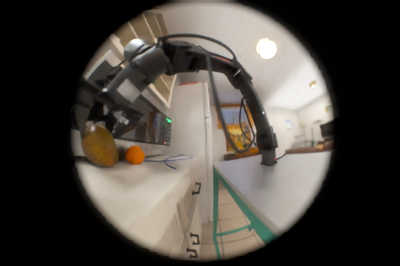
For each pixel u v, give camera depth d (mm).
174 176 108
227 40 500
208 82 1327
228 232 231
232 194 131
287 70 584
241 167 249
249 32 308
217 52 702
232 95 1722
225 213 565
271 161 183
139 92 86
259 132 218
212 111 2134
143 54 54
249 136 1861
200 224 297
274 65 641
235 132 1921
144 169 118
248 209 64
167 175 109
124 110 94
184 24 292
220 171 244
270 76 904
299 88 786
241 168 237
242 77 210
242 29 299
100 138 50
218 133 1971
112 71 53
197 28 360
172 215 76
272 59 554
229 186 155
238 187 117
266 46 362
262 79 1047
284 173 99
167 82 756
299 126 1718
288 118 1873
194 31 398
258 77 1029
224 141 1909
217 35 448
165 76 688
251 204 62
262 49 429
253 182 120
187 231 100
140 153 149
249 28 254
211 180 566
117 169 73
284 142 1694
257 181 119
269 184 90
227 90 1549
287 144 1656
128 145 160
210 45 599
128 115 112
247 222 329
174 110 748
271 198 53
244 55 674
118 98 59
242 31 326
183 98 777
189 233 98
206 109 725
